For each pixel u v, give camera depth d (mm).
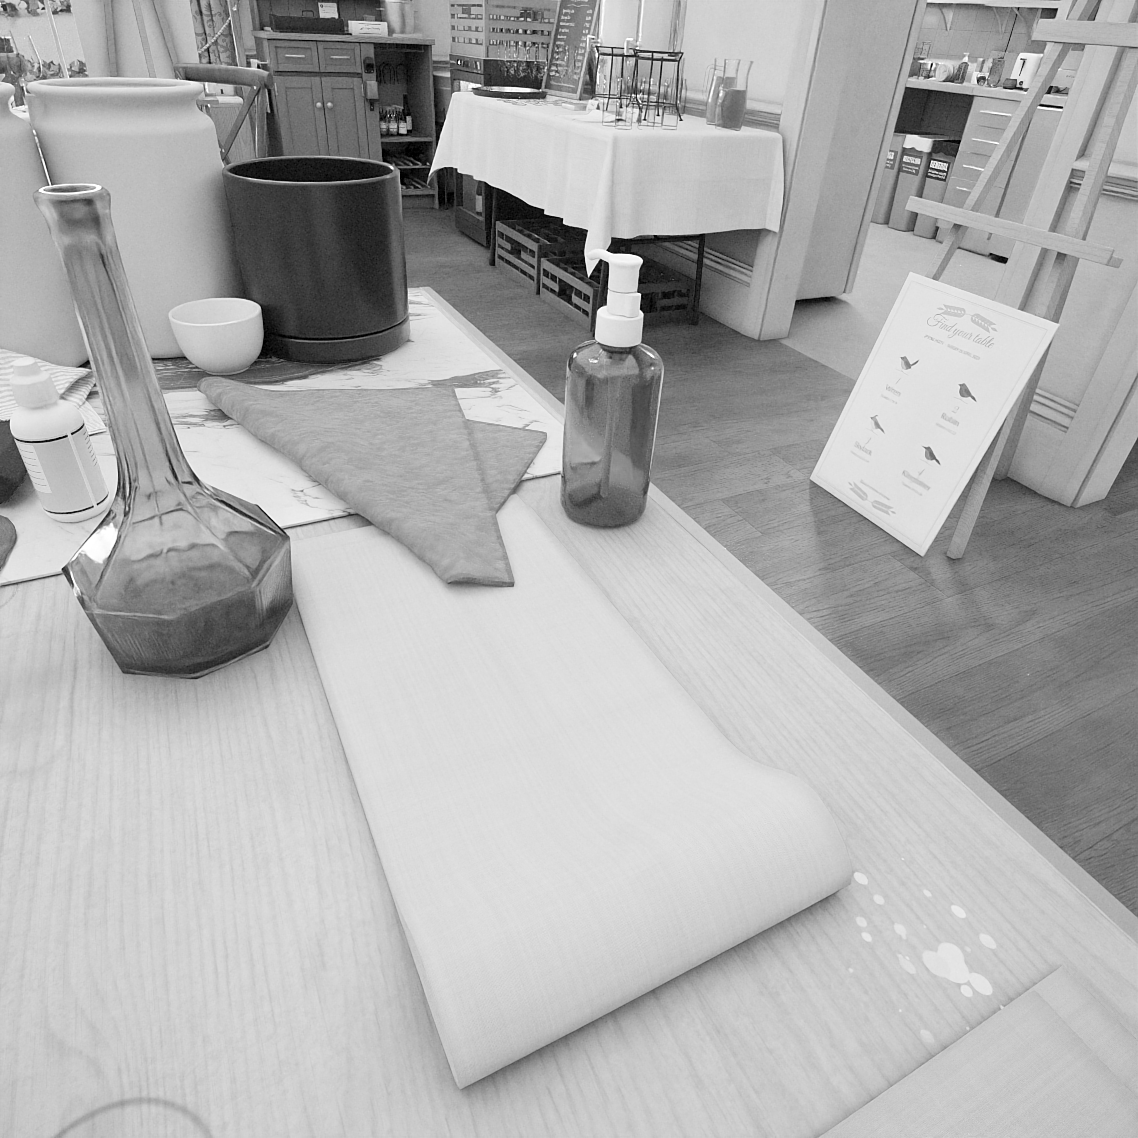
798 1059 242
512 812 307
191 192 625
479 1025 226
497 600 420
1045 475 2132
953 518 2017
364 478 491
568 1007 236
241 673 371
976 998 260
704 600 438
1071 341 2008
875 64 3004
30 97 1601
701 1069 238
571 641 394
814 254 3404
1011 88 4380
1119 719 1430
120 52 2864
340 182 606
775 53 2690
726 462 2210
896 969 267
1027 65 4320
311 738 340
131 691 357
